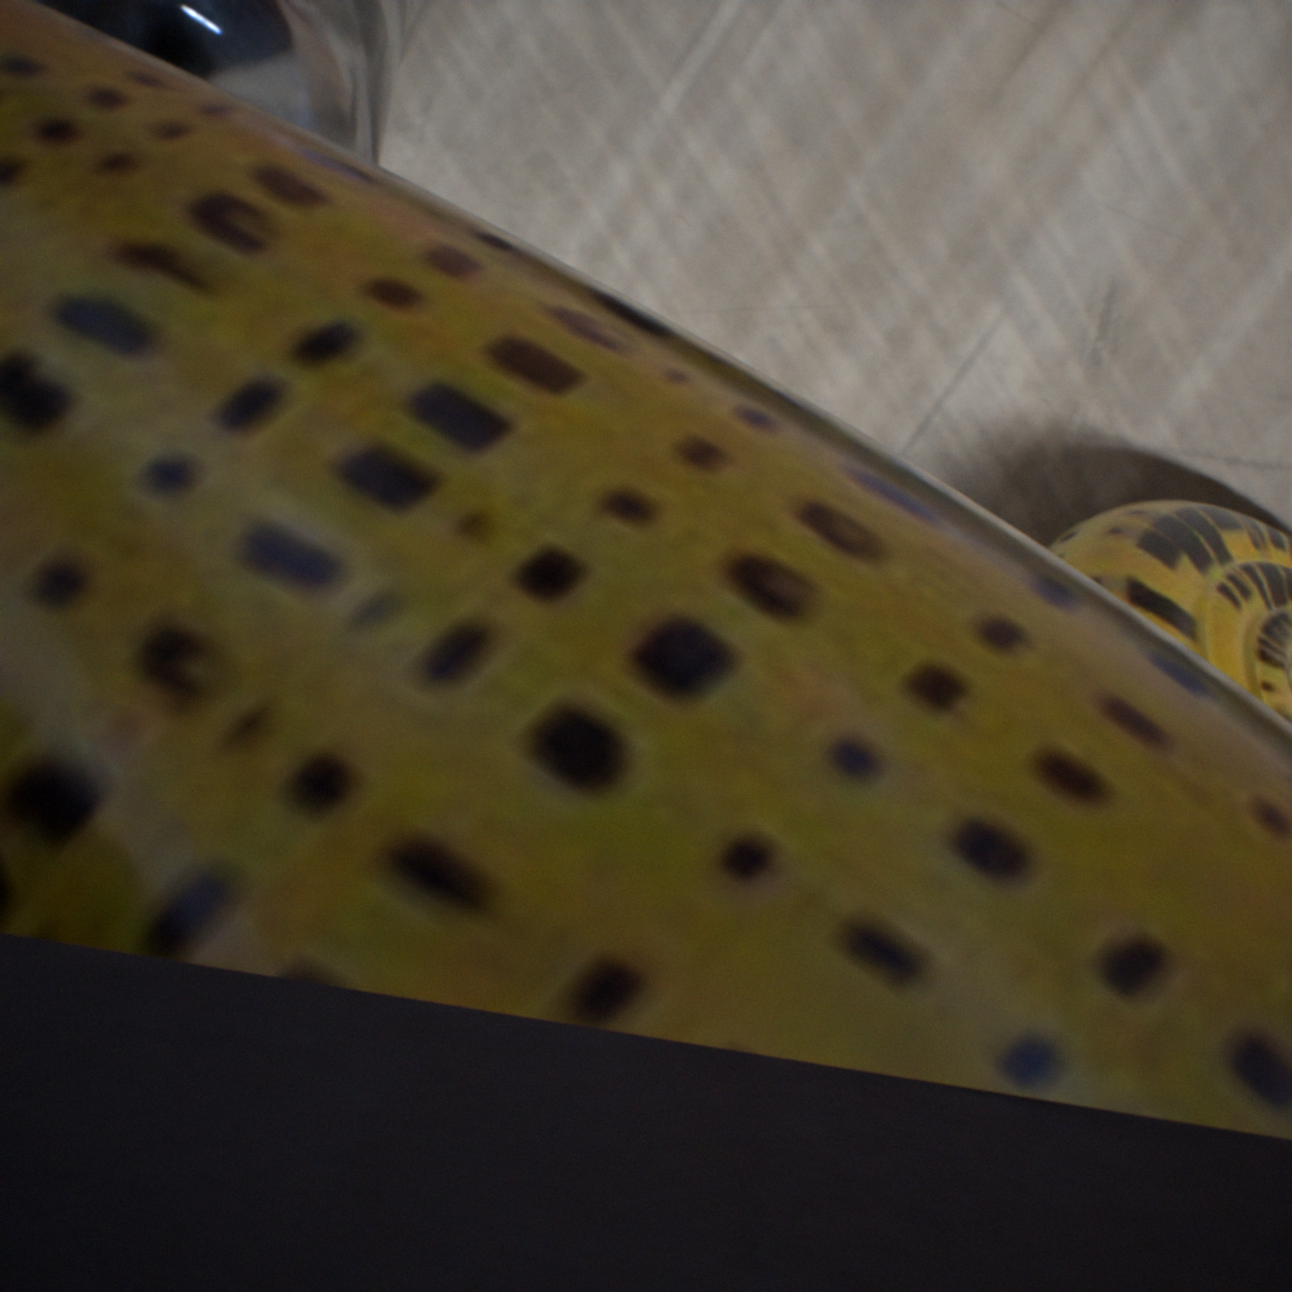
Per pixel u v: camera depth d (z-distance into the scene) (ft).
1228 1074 0.309
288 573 0.326
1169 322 1.076
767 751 0.318
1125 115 1.043
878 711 0.324
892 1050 0.303
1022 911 0.313
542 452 0.338
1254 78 1.037
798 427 0.361
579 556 0.329
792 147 1.049
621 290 1.072
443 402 0.340
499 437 0.338
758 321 1.077
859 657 0.328
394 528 0.328
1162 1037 0.309
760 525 0.339
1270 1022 0.314
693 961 0.305
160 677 0.322
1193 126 1.045
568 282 0.371
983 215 1.059
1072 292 1.071
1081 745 0.330
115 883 0.317
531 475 0.335
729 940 0.306
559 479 0.336
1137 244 1.063
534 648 0.321
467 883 0.309
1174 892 0.320
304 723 0.318
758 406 0.361
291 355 0.342
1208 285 1.070
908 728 0.324
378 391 0.340
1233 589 1.014
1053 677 0.337
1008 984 0.308
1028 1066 0.304
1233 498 1.105
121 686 0.323
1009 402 1.089
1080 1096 0.303
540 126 1.047
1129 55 1.034
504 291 0.360
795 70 1.037
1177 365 1.083
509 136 1.048
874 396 1.089
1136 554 1.008
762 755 0.317
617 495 0.336
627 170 1.053
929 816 0.317
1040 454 1.098
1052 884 0.316
